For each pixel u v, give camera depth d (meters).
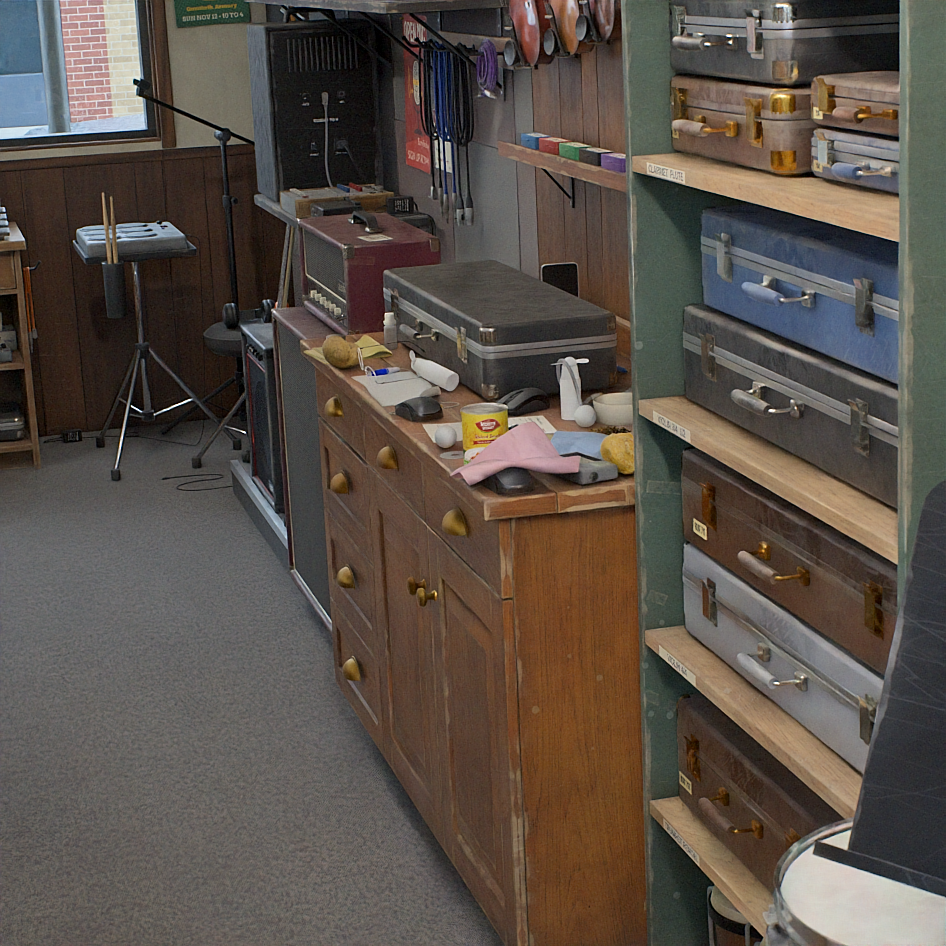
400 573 3.959
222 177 7.759
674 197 3.073
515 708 3.297
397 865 4.020
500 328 3.823
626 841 3.400
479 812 3.553
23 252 7.631
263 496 6.352
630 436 3.307
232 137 7.736
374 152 6.035
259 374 6.216
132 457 7.408
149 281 7.775
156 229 7.204
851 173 2.417
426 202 5.768
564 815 3.360
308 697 4.947
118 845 4.171
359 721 4.778
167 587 5.862
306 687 5.014
